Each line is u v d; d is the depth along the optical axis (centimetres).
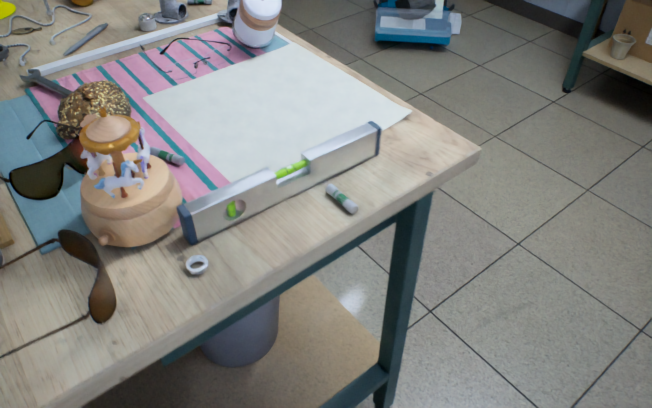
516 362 144.4
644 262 171.7
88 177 61.1
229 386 115.1
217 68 93.0
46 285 57.3
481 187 198.6
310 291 134.4
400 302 99.7
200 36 102.2
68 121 75.4
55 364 50.3
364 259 171.3
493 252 174.3
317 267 81.7
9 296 56.1
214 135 77.9
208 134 78.1
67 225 63.7
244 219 65.1
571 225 184.1
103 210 57.6
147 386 114.8
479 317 155.2
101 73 91.2
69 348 51.6
